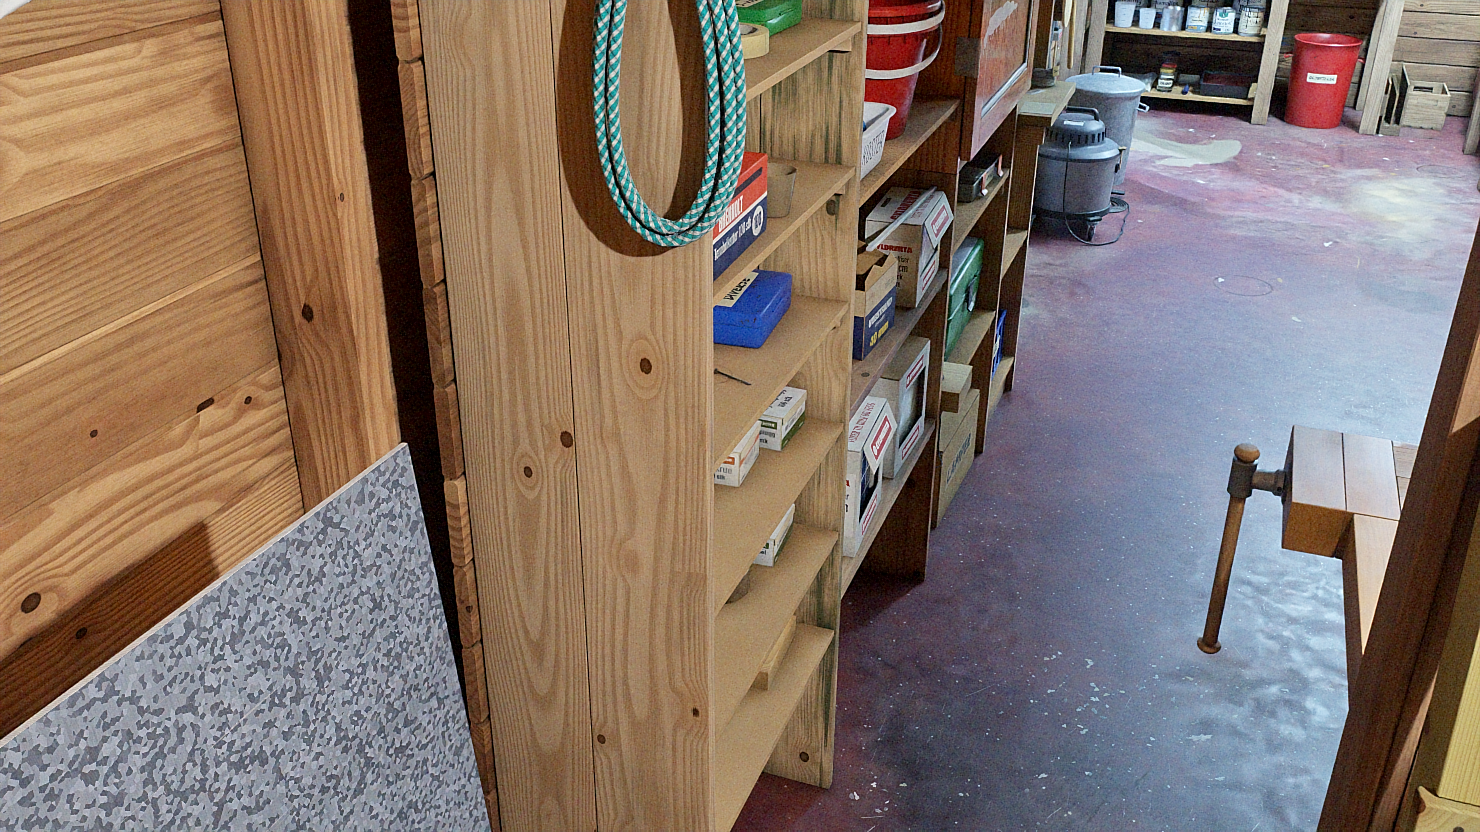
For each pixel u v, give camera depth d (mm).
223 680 847
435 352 1524
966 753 2456
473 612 1690
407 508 1013
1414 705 1156
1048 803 2341
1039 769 2418
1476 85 6338
